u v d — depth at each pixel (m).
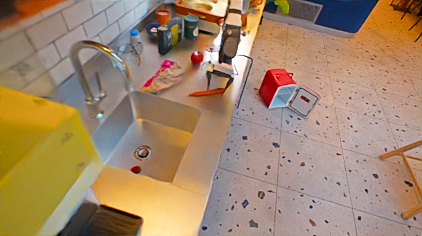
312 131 2.184
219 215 1.524
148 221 0.613
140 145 0.991
